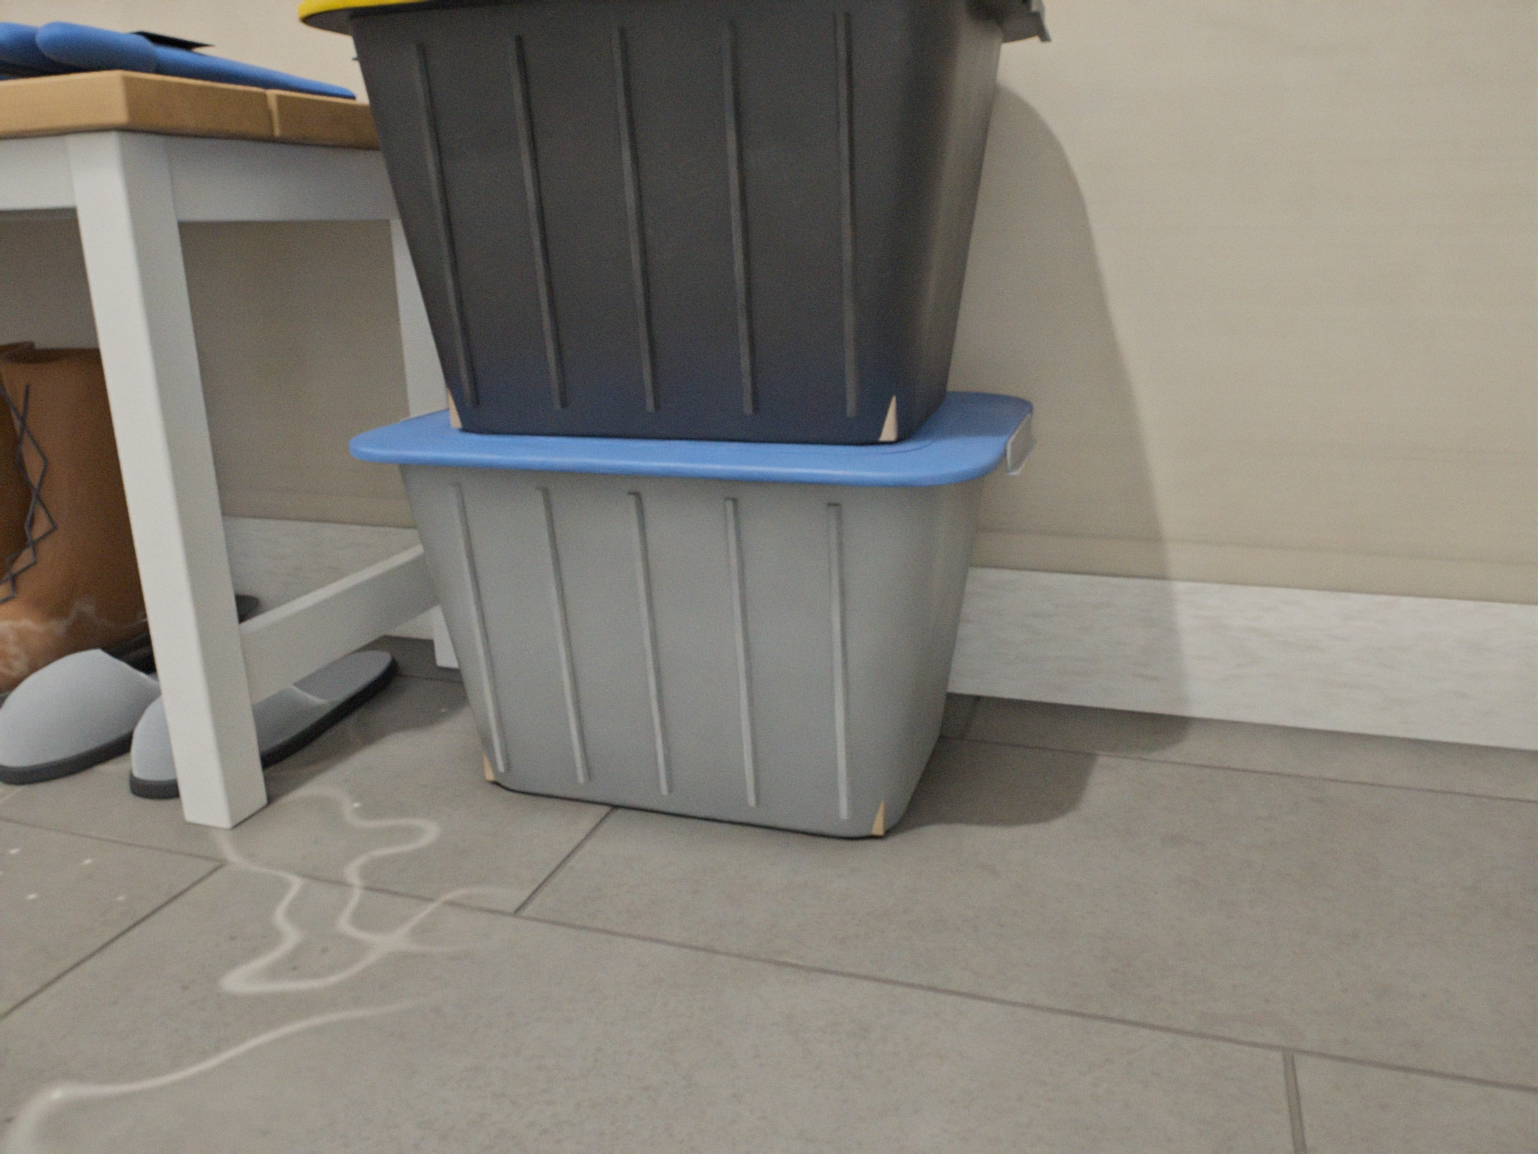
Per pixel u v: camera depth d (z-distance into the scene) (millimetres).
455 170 670
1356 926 641
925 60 587
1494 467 811
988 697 961
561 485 701
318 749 889
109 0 1048
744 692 715
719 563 689
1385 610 855
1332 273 809
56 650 966
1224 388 852
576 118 639
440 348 726
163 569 722
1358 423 830
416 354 966
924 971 612
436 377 967
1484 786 793
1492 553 827
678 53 611
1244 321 835
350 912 675
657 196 644
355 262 1045
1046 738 883
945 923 654
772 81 604
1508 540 821
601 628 733
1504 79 746
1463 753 842
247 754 779
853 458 646
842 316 643
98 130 649
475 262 690
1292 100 787
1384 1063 537
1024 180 854
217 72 743
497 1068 547
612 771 777
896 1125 507
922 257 636
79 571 1000
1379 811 763
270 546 1153
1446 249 783
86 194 661
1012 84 838
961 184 698
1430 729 863
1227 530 879
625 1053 556
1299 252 812
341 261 1049
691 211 643
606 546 708
